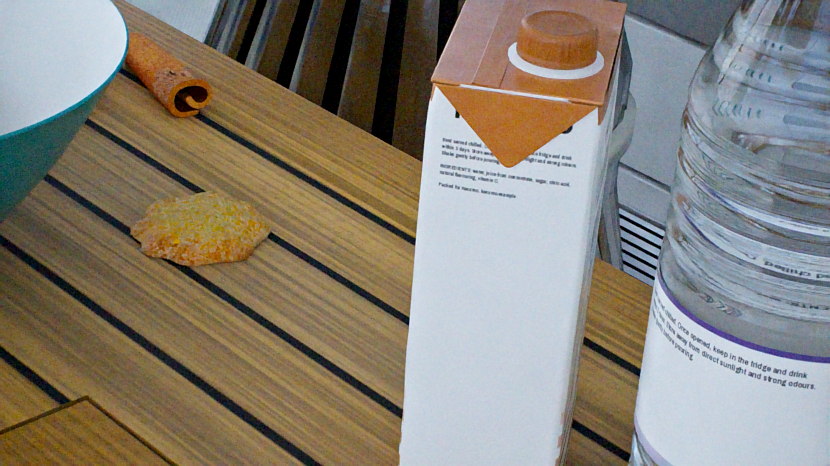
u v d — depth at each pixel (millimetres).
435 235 644
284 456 761
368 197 956
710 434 584
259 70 1314
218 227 900
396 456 766
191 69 1027
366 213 941
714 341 572
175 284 869
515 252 641
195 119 1019
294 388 803
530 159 625
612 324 867
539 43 625
